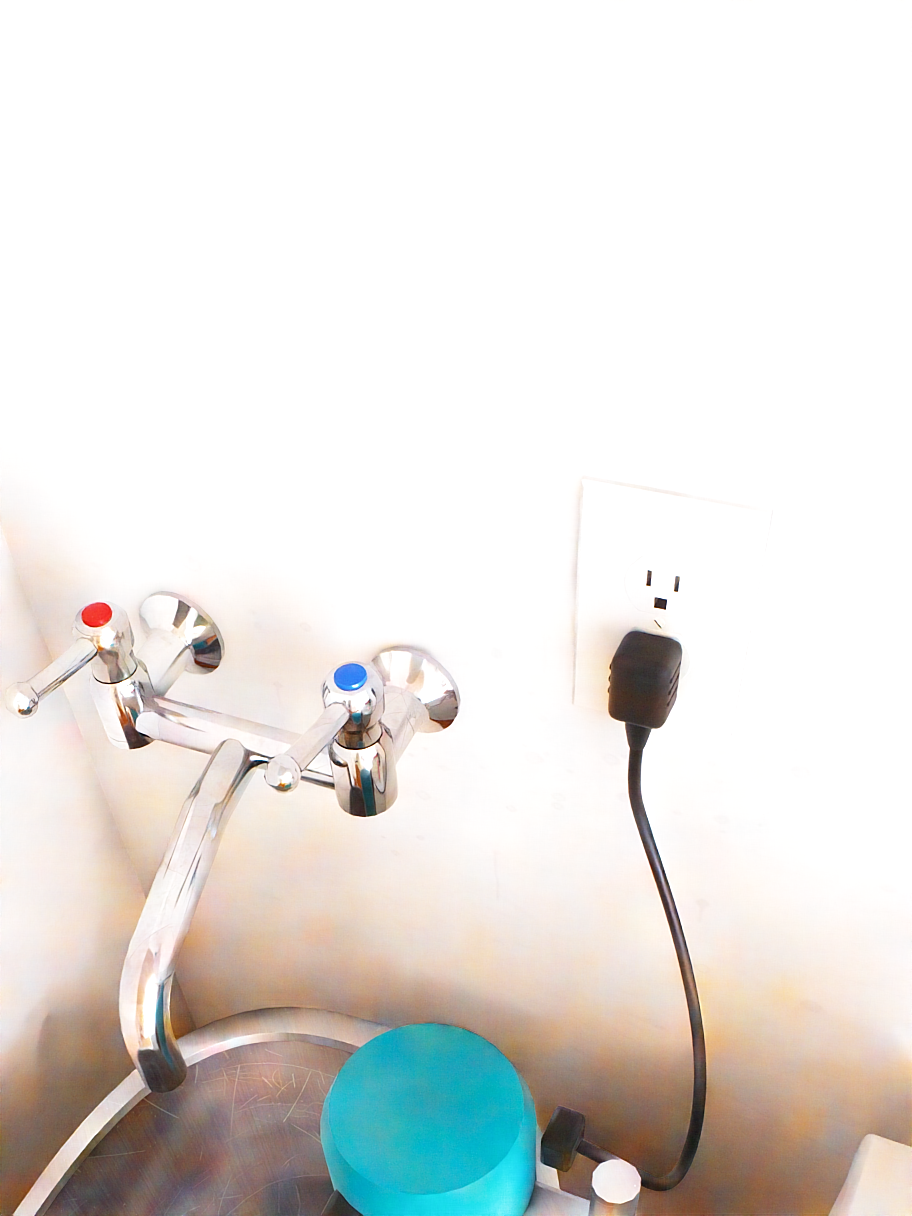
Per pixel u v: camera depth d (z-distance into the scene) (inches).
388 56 17.09
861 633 20.99
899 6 14.17
